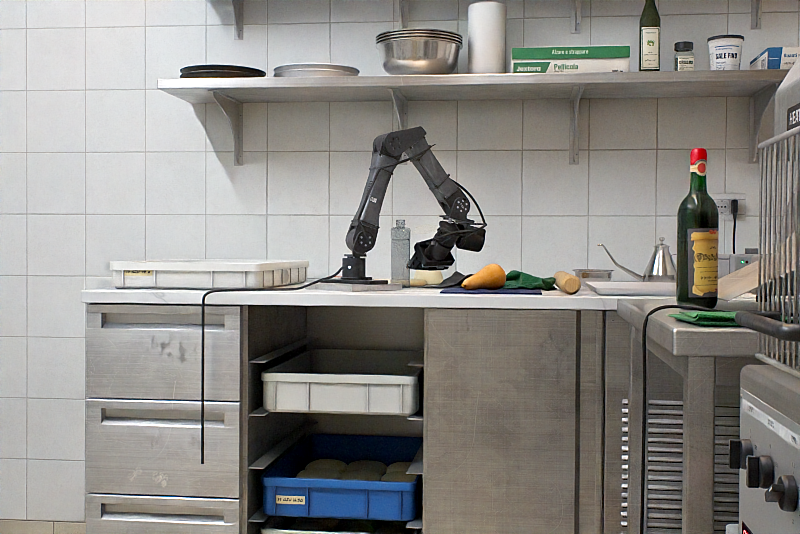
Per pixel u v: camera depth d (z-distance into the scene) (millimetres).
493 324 2359
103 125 3244
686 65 2808
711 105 3003
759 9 2939
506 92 2928
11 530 3311
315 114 3156
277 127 3172
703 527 1445
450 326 2372
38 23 3265
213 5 3191
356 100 3107
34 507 3300
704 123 3007
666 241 3027
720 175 3004
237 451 2444
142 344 2470
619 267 2932
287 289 2505
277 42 3167
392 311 3100
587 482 2361
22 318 3293
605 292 2380
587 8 3043
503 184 3086
